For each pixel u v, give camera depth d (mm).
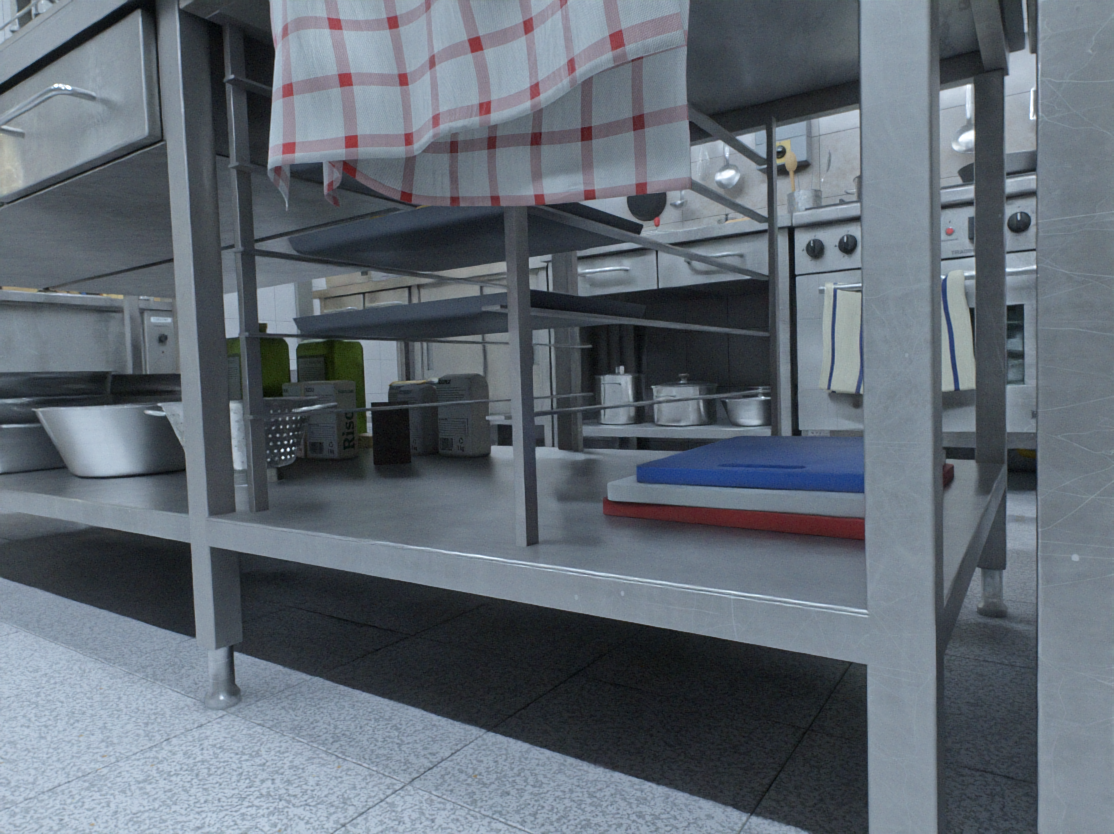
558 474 1155
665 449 3425
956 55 1120
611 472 1158
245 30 886
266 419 1125
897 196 430
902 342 434
